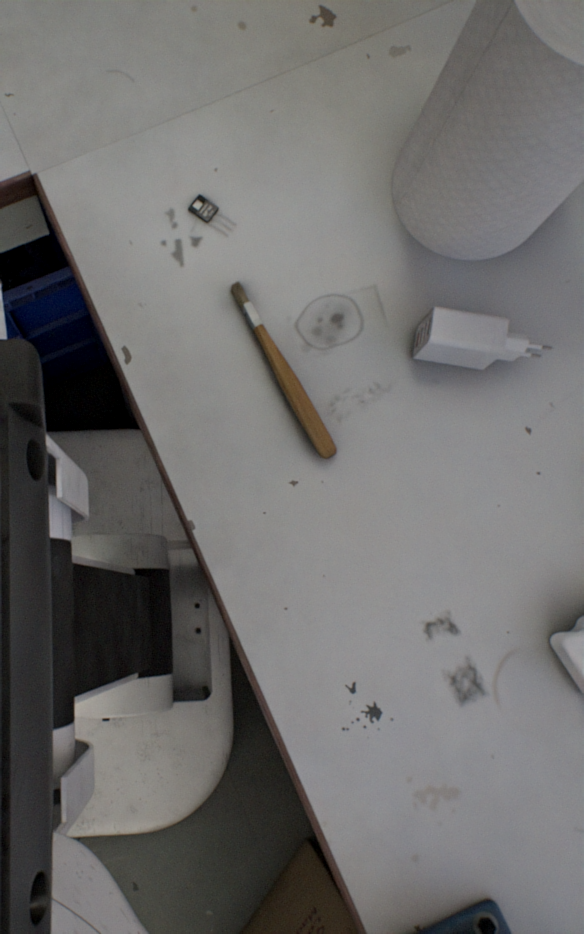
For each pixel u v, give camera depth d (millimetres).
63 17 717
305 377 671
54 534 538
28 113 704
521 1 465
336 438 664
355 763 626
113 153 699
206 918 1389
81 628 634
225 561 648
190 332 676
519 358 674
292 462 661
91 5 719
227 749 1070
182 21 717
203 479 658
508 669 637
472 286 683
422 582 647
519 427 666
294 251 687
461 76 539
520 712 633
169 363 672
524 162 547
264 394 669
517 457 662
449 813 622
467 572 648
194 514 654
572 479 660
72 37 714
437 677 636
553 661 639
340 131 703
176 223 690
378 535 652
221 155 700
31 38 714
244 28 717
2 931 117
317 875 1251
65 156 699
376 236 690
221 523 653
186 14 718
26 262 1485
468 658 638
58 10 718
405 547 651
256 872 1399
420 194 644
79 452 1120
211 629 1085
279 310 680
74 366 1498
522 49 476
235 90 708
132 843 1405
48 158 698
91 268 684
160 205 693
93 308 678
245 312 668
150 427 664
